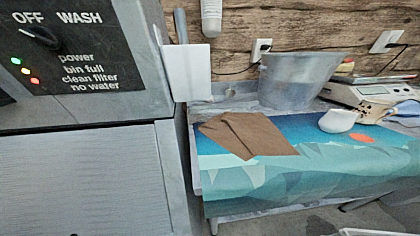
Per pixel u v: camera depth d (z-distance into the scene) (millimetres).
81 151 304
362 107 414
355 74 564
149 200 324
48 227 301
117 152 313
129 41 209
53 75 222
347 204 839
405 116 477
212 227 636
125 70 232
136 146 317
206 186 249
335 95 579
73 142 302
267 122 462
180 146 369
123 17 189
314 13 620
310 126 433
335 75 565
